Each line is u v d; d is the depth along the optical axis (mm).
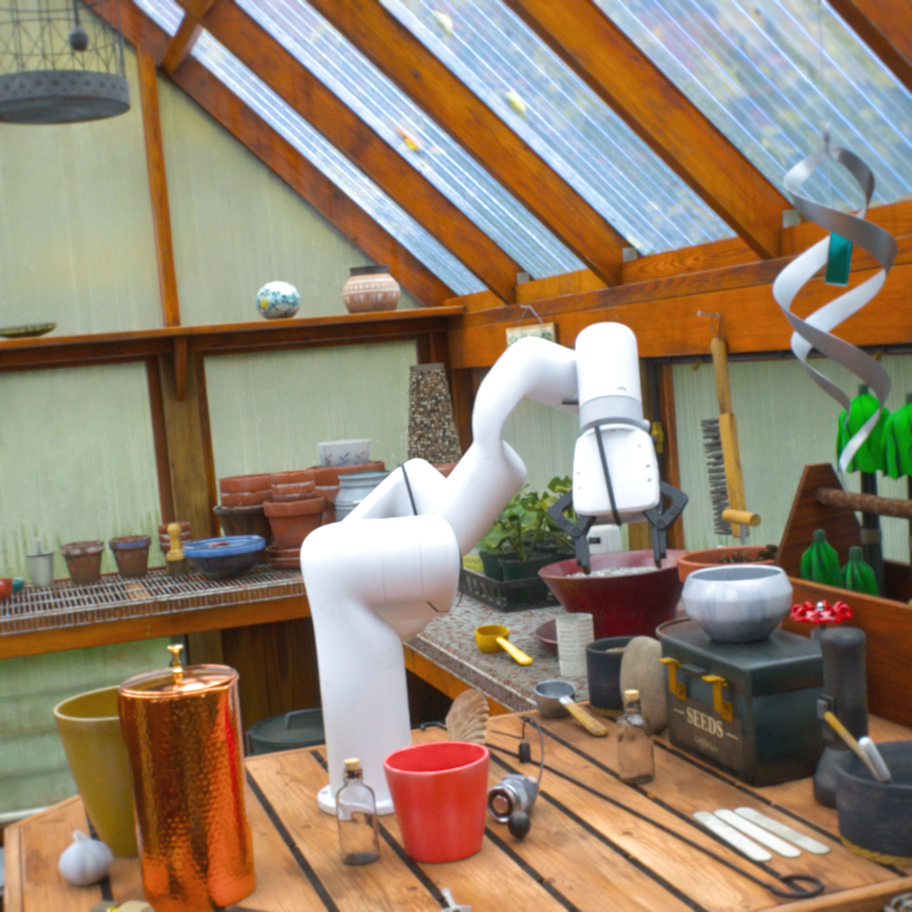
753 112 2115
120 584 3545
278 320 3593
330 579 1513
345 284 3899
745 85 2044
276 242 3834
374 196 3747
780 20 1867
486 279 3373
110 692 1540
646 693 1725
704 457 2682
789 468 2392
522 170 2742
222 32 3150
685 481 2768
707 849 1329
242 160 3793
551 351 1725
